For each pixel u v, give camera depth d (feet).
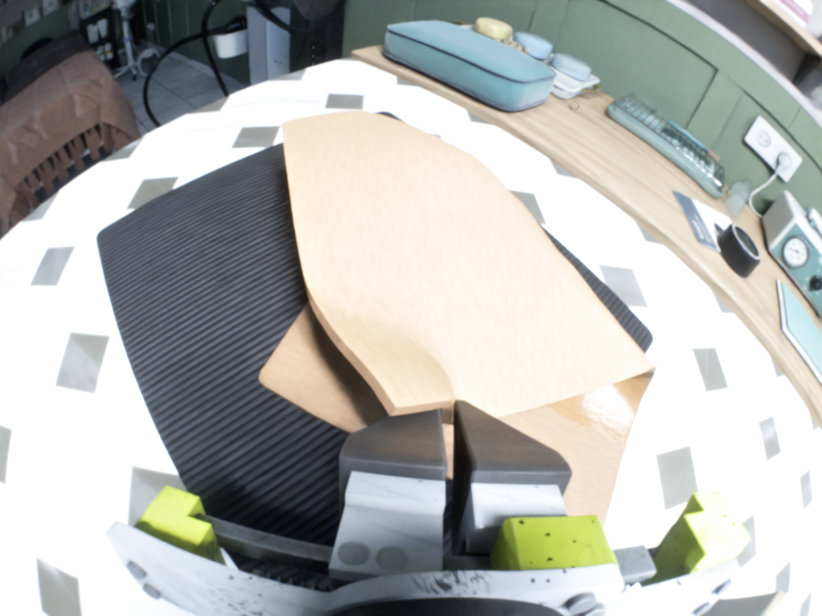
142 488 0.496
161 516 0.245
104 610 0.342
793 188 1.644
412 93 1.316
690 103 2.004
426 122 1.194
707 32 1.482
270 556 0.260
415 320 0.542
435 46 1.669
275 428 0.593
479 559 0.233
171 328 0.655
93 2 4.749
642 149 1.908
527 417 0.645
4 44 3.732
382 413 0.604
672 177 1.799
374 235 0.581
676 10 1.542
